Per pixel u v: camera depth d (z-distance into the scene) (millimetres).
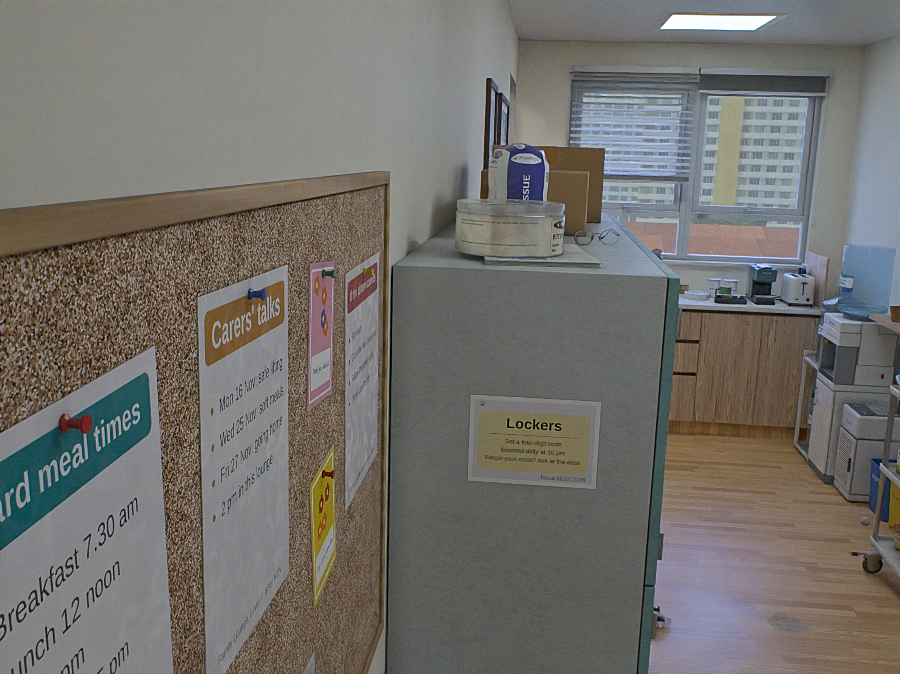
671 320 1387
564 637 1512
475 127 2918
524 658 1528
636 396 1416
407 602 1531
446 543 1501
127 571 508
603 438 1435
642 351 1400
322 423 962
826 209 6134
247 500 717
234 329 667
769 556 4213
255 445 731
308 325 881
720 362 5885
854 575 4044
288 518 842
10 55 396
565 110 6188
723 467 5409
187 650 608
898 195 5216
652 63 6065
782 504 4854
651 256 1661
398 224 1473
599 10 4763
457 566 1507
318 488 954
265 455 760
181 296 568
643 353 1401
